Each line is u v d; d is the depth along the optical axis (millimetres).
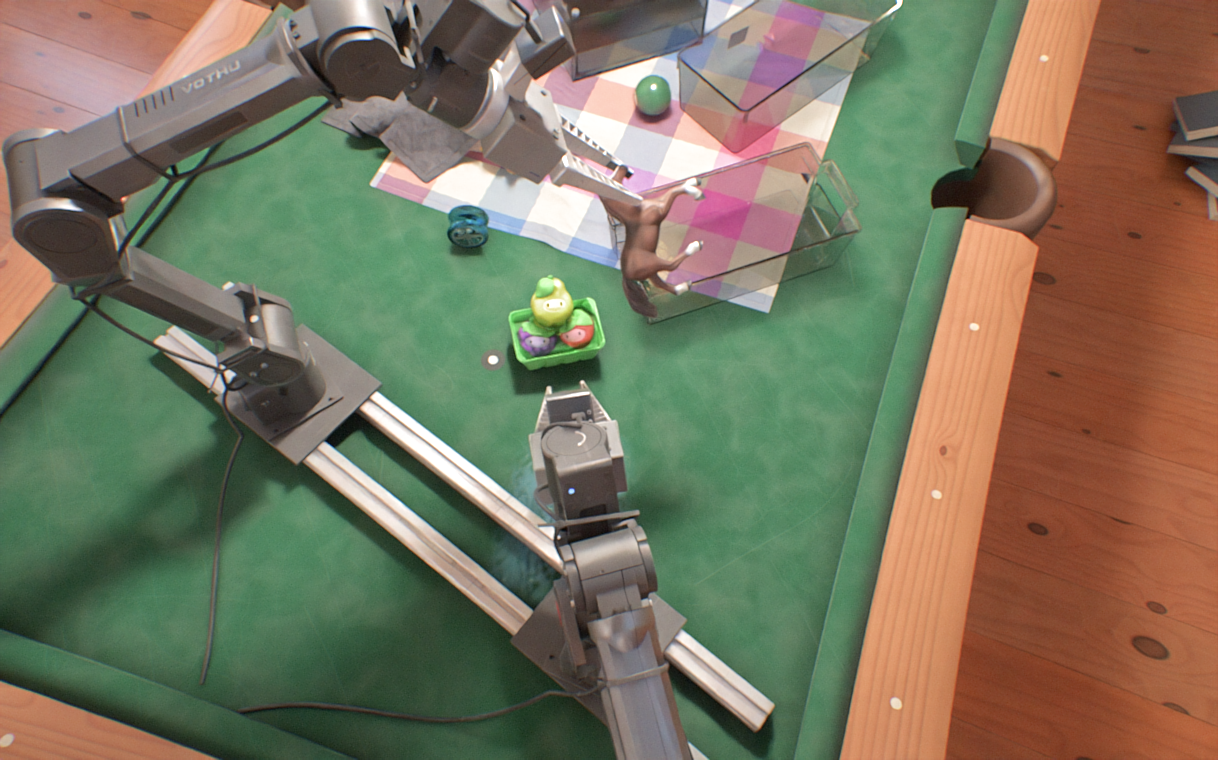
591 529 796
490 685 1019
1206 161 2308
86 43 2482
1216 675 1800
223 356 969
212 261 1271
